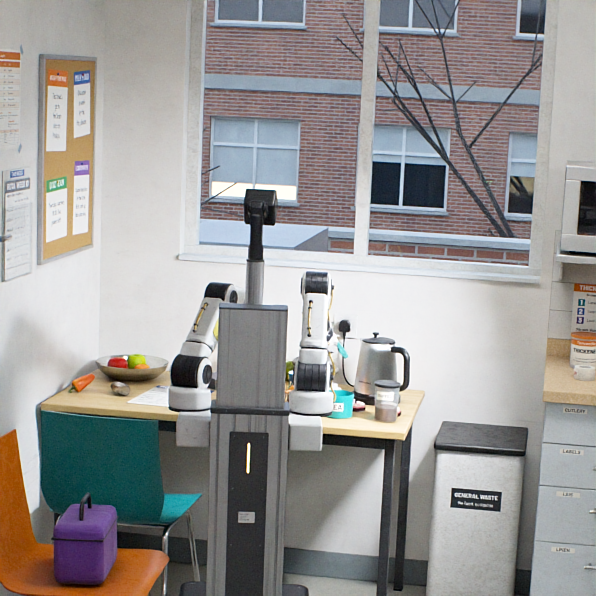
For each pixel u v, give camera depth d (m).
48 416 4.383
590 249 4.647
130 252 5.298
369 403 4.937
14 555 4.057
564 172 5.003
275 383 4.065
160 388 5.044
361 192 5.185
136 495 4.412
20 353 4.585
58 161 4.744
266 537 4.150
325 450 5.348
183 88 5.138
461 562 4.954
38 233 4.637
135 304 5.337
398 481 5.332
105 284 5.338
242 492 4.114
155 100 5.163
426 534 5.359
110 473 4.397
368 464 5.335
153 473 4.381
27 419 4.696
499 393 5.205
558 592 4.707
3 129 4.273
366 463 5.335
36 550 4.169
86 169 5.033
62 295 4.939
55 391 4.949
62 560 3.898
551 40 4.971
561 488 4.631
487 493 4.888
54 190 4.729
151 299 5.324
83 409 4.732
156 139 5.193
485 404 5.221
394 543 5.385
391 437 4.596
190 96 5.202
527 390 5.187
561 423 4.586
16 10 4.286
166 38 5.109
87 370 5.280
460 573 4.963
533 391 5.185
